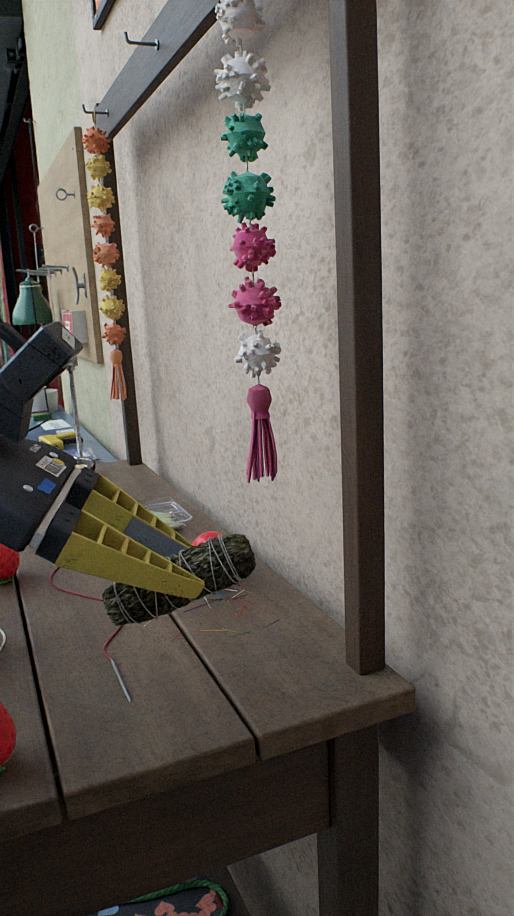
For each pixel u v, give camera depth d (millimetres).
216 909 941
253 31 505
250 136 515
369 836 553
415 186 477
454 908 558
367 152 444
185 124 899
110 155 1135
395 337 526
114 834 469
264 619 633
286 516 772
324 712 487
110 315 1084
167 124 969
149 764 440
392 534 571
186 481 1138
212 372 938
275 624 623
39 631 631
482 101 405
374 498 501
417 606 551
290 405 720
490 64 394
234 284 818
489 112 401
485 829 505
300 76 601
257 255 536
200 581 425
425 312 488
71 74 1588
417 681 566
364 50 429
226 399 901
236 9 492
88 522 409
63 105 1742
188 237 952
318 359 648
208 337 933
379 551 513
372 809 547
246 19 496
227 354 874
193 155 887
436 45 434
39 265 5223
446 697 530
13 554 742
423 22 442
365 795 541
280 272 697
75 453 1606
